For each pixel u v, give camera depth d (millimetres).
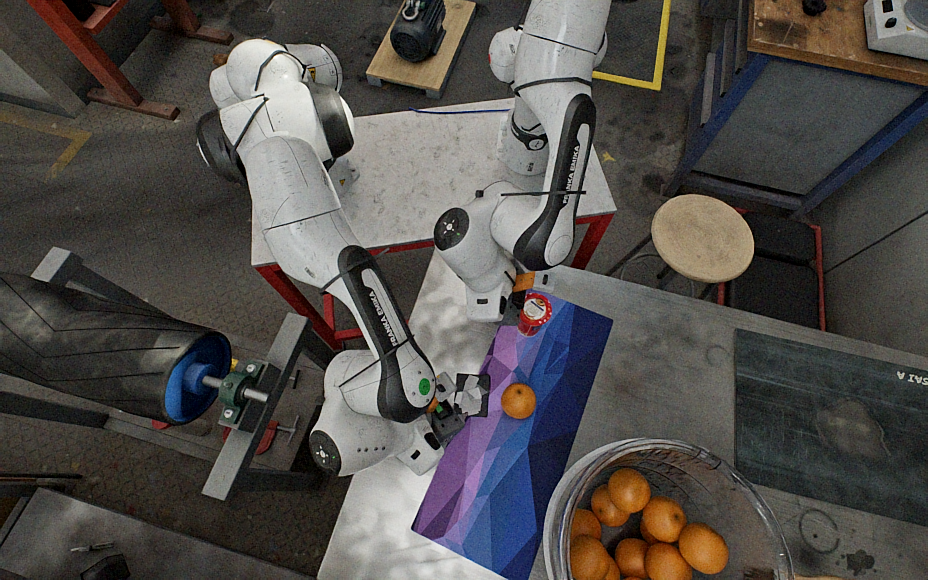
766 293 1905
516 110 1100
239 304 1980
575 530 785
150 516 1639
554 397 946
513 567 820
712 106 1926
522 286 806
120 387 920
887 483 884
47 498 1541
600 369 976
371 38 2684
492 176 1241
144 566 1466
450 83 2546
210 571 1463
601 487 834
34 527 1505
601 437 918
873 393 956
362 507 858
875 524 862
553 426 922
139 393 916
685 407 946
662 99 2525
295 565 1585
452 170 1247
